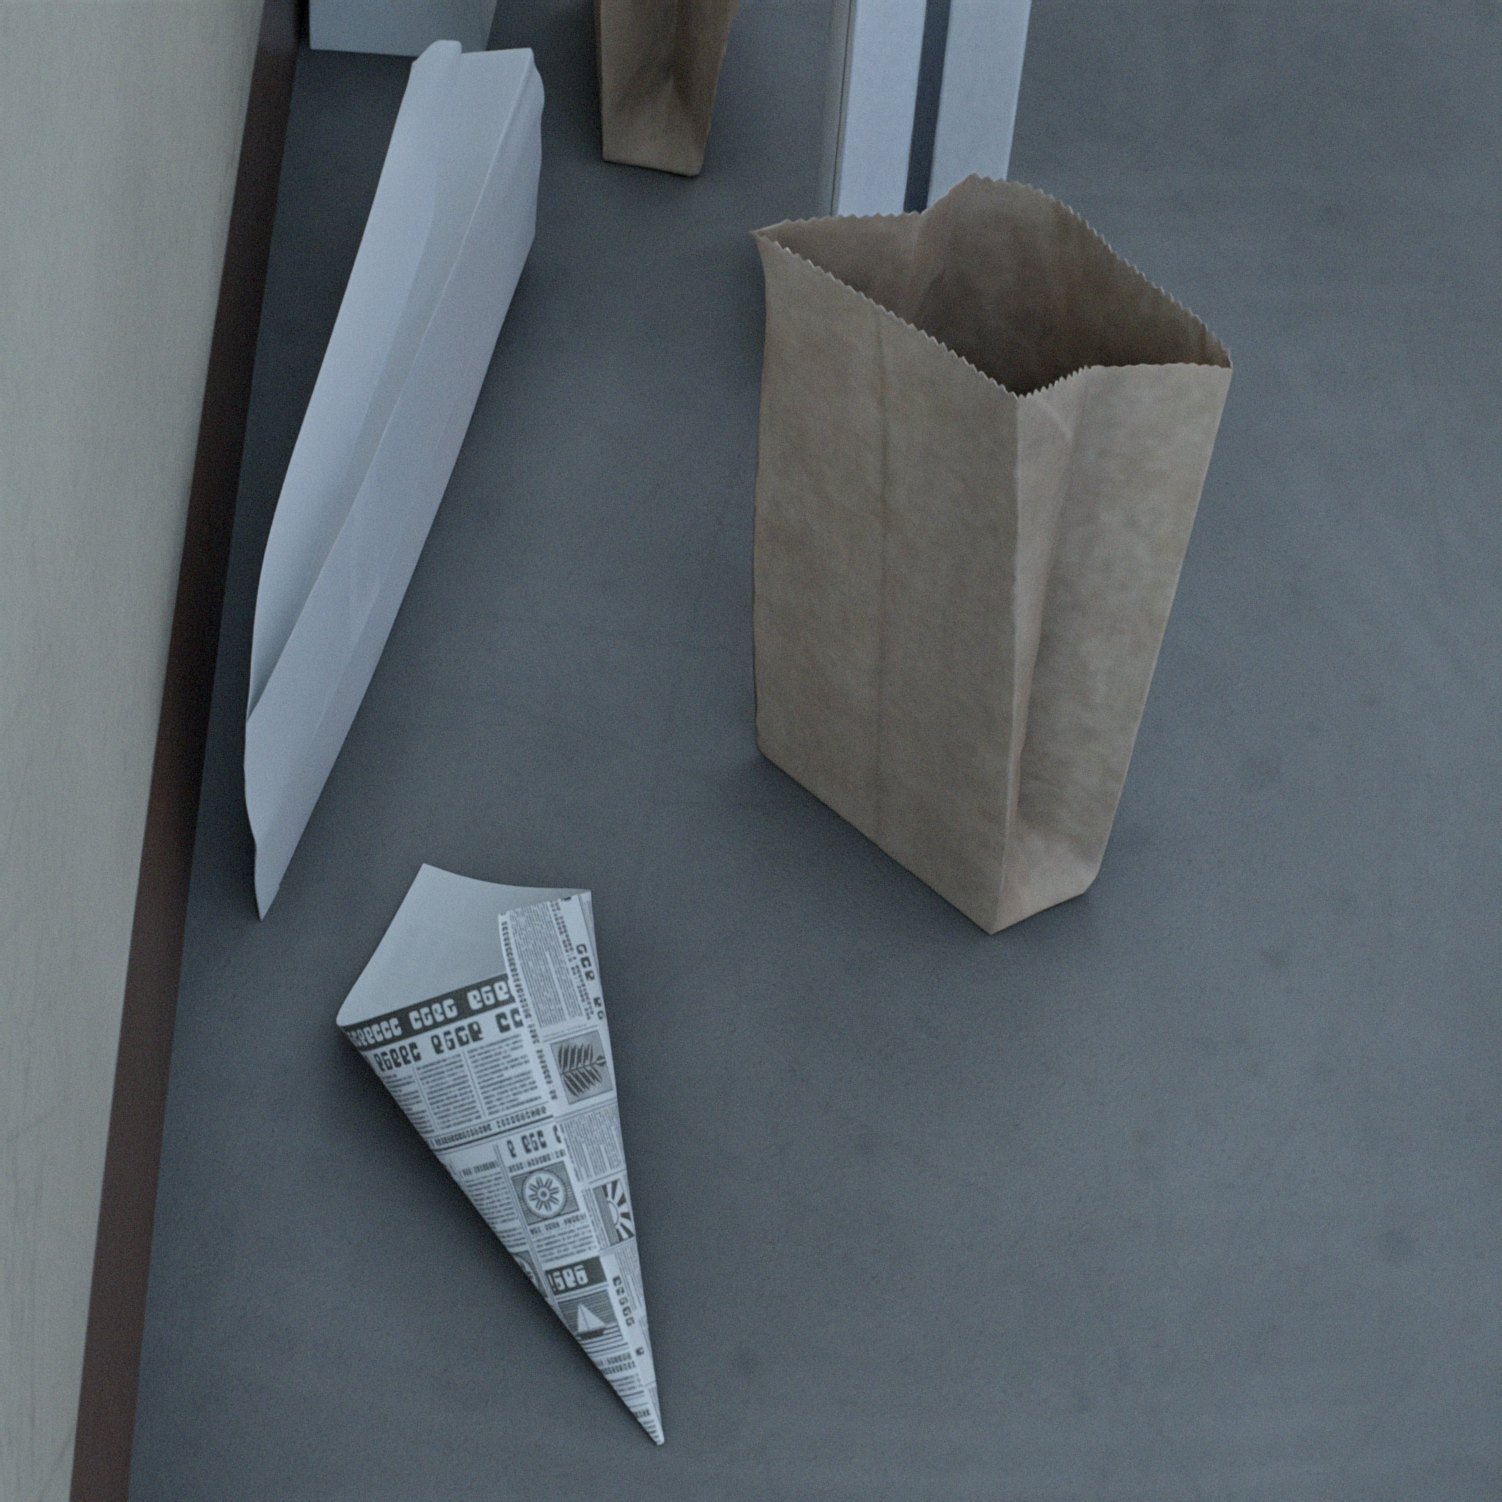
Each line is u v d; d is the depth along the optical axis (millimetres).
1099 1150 1128
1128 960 1177
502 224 1281
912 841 1179
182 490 1129
